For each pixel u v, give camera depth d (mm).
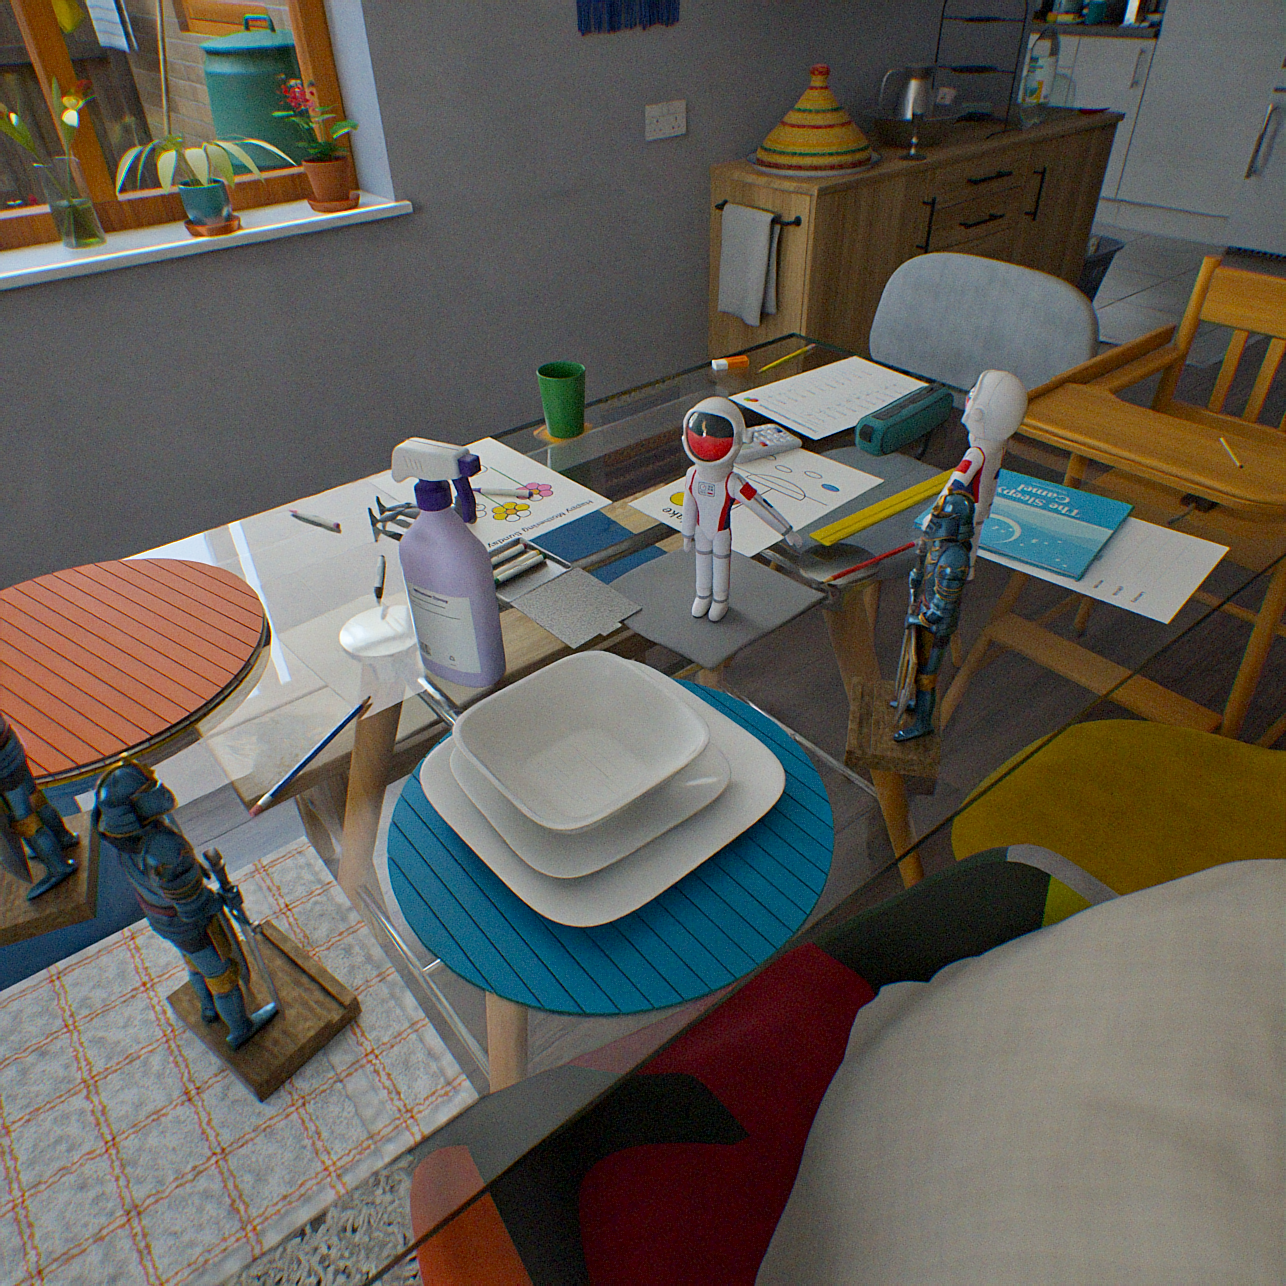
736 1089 939
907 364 1997
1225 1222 492
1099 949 701
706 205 2934
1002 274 1788
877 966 1007
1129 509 1222
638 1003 686
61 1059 665
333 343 2386
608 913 722
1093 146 3363
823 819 822
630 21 2495
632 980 701
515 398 2809
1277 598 1457
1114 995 661
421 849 808
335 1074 649
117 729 923
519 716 865
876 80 3147
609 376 2997
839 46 2983
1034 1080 636
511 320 2680
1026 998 704
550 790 824
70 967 724
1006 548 1154
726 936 729
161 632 1052
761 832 812
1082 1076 611
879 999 935
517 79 2379
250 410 2331
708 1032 1006
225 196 2087
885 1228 657
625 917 746
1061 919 865
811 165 2689
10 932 739
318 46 2246
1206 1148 531
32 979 717
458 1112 627
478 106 2348
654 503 1291
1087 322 1675
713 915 745
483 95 2343
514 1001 692
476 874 785
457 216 2441
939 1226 610
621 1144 896
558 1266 740
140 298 2071
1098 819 1213
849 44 3005
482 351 2666
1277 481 1249
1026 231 3341
